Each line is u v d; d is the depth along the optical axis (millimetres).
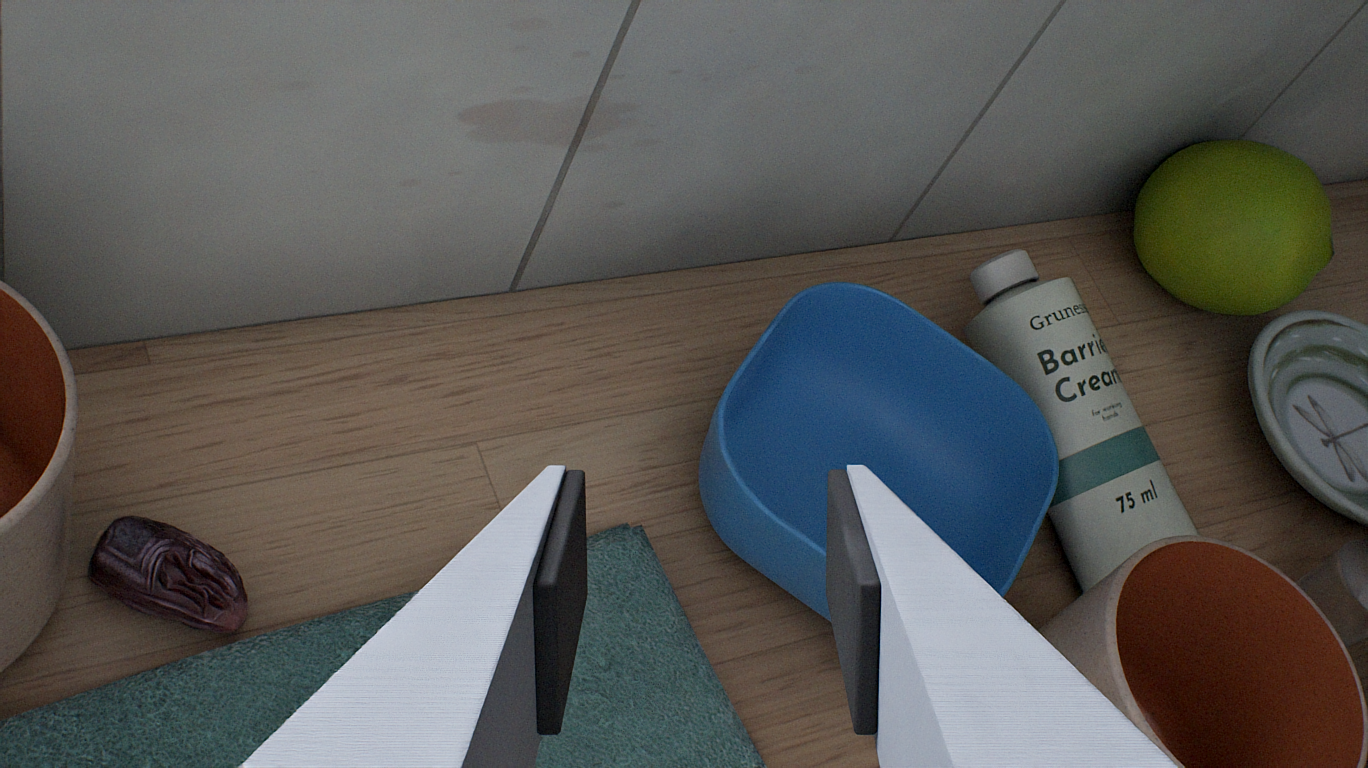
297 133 380
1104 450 501
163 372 426
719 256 517
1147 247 575
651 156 450
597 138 432
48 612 364
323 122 380
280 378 438
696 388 490
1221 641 450
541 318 483
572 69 401
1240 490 553
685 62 417
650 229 485
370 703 99
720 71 427
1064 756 91
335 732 95
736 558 460
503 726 109
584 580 156
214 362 434
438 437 446
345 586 411
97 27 326
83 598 384
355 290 449
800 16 420
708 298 513
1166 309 593
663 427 477
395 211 424
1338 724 414
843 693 447
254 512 413
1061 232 596
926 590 120
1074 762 90
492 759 103
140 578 374
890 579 122
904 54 456
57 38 324
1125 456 504
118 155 362
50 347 332
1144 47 509
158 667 370
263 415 430
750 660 442
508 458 451
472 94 394
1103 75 515
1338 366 594
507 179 432
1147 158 583
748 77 435
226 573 383
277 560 408
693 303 509
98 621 382
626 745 403
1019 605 488
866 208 529
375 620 397
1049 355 503
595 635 417
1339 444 572
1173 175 569
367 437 438
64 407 334
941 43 459
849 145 489
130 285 406
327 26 352
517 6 372
